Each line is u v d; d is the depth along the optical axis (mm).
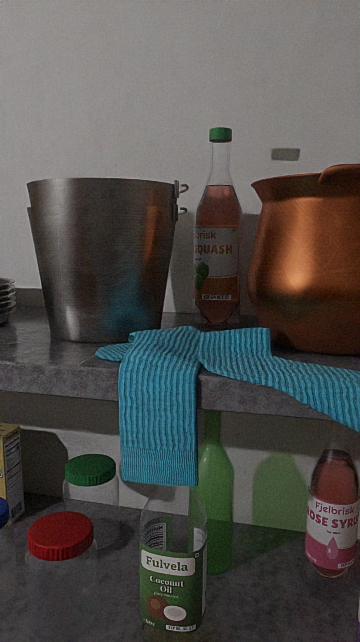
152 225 598
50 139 893
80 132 877
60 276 600
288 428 874
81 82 861
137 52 829
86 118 870
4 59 889
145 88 836
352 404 429
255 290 588
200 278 723
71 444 988
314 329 543
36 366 516
